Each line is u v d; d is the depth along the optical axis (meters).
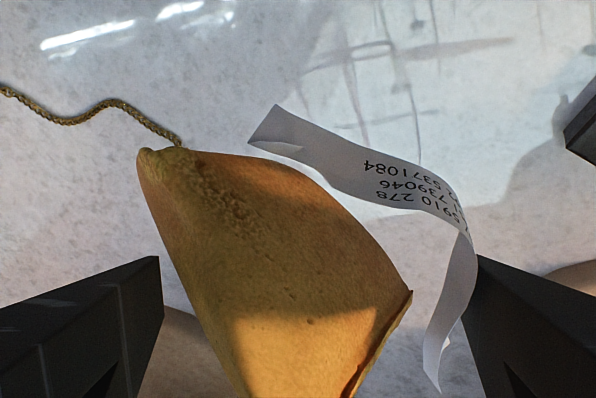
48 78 0.260
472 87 0.221
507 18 0.207
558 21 0.204
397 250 0.265
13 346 0.068
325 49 0.226
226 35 0.232
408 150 0.240
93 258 0.308
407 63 0.222
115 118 0.262
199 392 0.314
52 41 0.250
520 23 0.207
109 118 0.263
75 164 0.280
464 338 0.281
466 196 0.244
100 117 0.264
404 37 0.218
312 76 0.233
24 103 0.266
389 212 0.256
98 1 0.237
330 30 0.222
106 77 0.253
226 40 0.233
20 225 0.308
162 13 0.233
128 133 0.265
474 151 0.234
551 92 0.216
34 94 0.265
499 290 0.087
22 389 0.066
